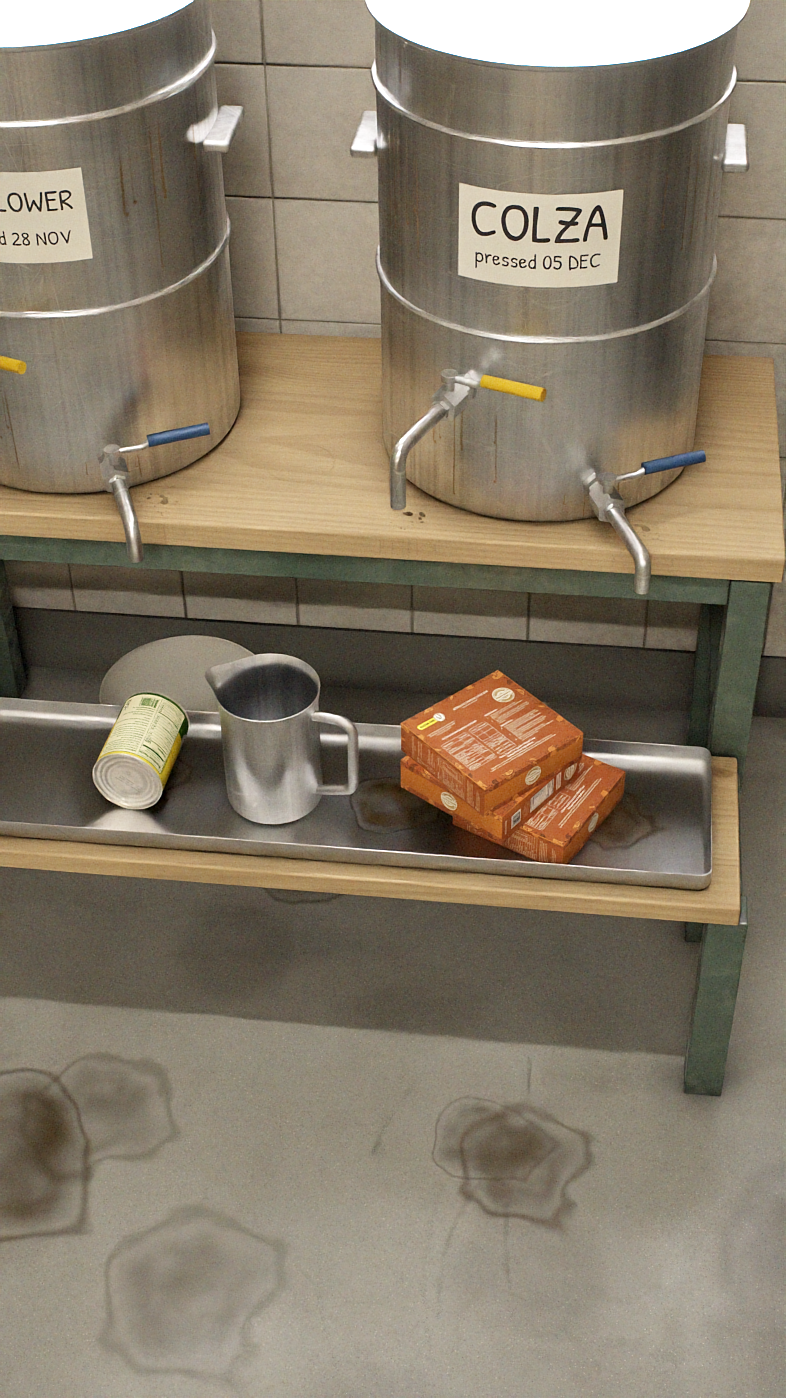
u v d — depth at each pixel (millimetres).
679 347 1797
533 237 1662
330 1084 2036
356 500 1905
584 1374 1772
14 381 1831
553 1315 1819
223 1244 1885
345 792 1897
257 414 2033
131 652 2320
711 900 1828
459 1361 1784
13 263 1744
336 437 1996
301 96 2012
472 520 1875
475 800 1810
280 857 1881
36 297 1766
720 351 2148
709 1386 1760
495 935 2199
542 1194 1925
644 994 2127
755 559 1821
